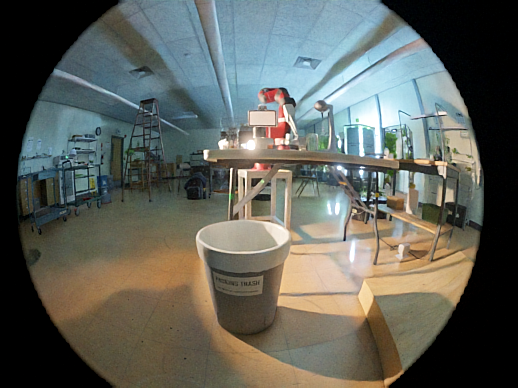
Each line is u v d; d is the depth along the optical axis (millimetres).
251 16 1688
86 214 2258
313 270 1144
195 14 1490
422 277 587
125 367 277
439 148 893
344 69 3045
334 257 1295
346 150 4261
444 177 747
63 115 2570
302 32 2018
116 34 1213
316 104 1023
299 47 2540
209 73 3755
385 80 2848
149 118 7063
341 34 1778
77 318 380
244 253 525
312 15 1470
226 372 411
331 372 352
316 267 1179
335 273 1072
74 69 1335
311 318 701
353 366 341
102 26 734
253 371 421
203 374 386
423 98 2011
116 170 6586
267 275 576
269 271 576
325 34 1925
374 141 3852
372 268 1043
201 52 2734
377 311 531
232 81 4348
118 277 910
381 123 3948
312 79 3946
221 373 403
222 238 815
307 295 886
